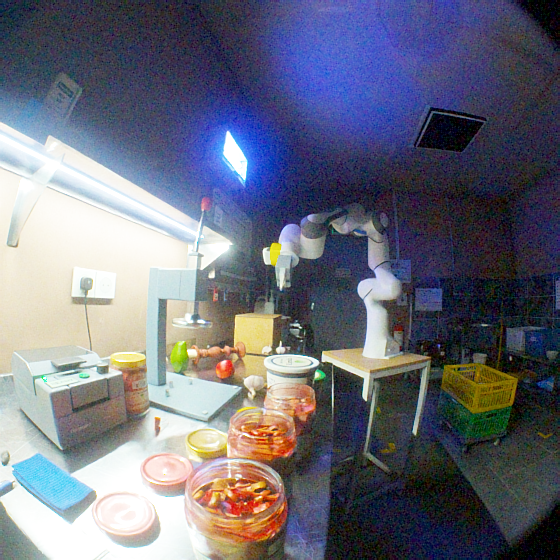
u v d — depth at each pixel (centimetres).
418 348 282.7
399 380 304.4
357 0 78.3
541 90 76.7
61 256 50.4
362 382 307.7
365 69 135.8
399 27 90.9
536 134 128.1
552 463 50.8
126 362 41.0
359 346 328.5
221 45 120.8
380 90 154.6
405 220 331.5
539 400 141.4
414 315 314.1
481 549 27.9
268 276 268.2
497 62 82.0
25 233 38.5
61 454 21.2
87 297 59.7
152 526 14.7
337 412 217.9
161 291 58.4
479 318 285.9
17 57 17.5
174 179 101.0
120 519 14.0
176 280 57.7
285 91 169.9
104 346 65.3
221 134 124.8
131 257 78.8
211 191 135.2
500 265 286.8
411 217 329.7
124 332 74.9
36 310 42.2
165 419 42.7
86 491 15.9
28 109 18.6
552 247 188.2
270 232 276.5
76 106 45.2
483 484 74.9
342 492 103.1
